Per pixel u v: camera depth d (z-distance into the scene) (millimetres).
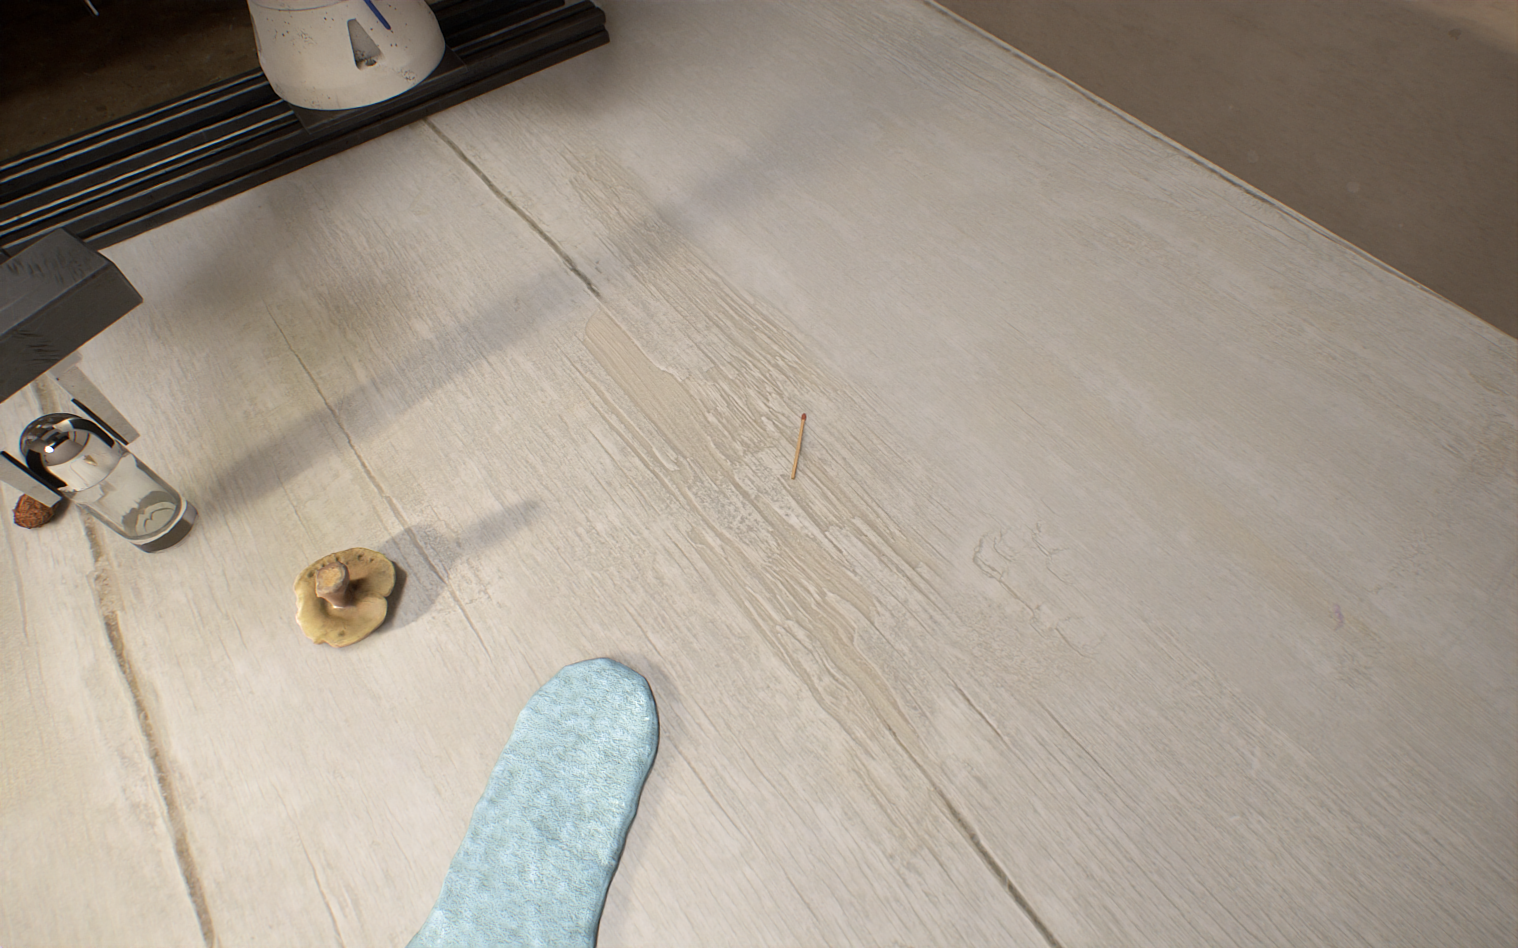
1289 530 468
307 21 635
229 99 711
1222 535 468
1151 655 432
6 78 2497
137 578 486
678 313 584
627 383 551
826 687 431
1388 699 414
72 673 454
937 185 648
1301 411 513
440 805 407
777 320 576
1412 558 455
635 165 679
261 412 552
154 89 2426
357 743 426
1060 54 1467
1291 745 404
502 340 578
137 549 497
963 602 453
